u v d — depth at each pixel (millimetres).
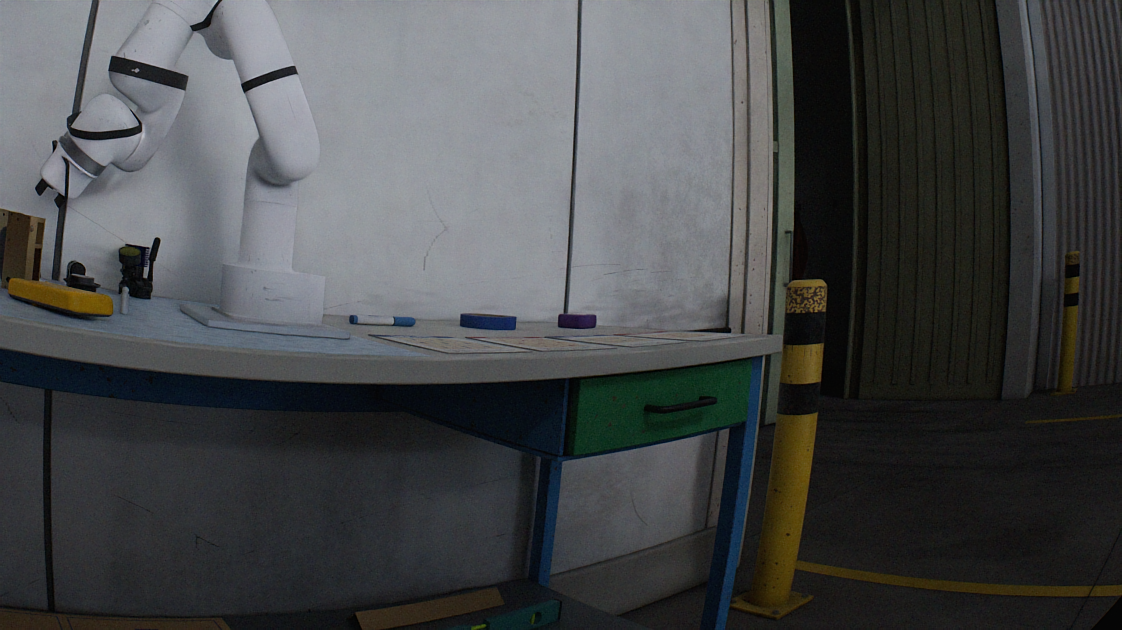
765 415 4325
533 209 1878
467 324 1492
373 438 1511
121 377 1230
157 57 1107
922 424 3706
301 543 1356
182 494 1263
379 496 1479
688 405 1122
